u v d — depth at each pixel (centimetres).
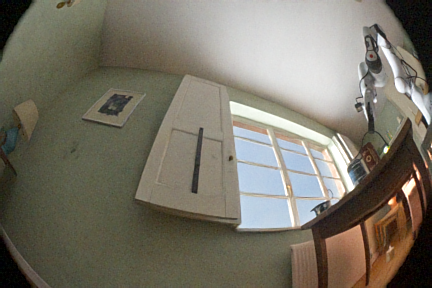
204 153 82.7
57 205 46.2
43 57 54.2
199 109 110.3
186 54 166.6
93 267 35.7
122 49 154.8
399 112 110.7
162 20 133.4
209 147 87.0
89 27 100.4
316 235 50.5
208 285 47.1
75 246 38.1
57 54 73.0
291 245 62.3
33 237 23.0
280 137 197.1
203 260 56.1
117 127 96.6
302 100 198.4
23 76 36.6
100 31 126.4
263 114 174.8
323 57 145.7
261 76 181.7
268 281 50.9
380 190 25.4
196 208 59.3
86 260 36.3
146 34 144.6
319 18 106.5
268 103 195.6
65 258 30.1
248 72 179.7
